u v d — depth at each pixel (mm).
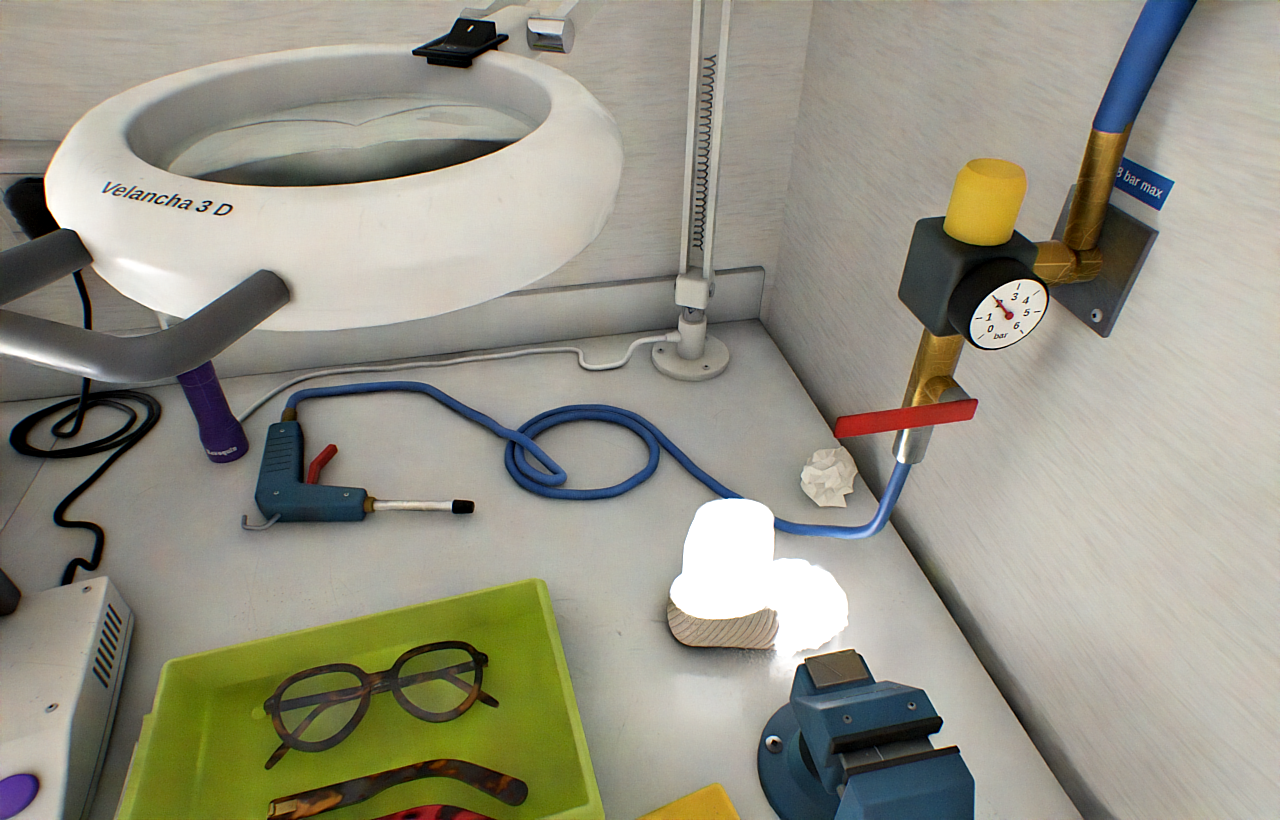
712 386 779
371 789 459
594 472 682
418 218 195
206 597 579
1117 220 394
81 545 618
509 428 728
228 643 549
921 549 632
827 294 740
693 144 674
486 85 292
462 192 200
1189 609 390
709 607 521
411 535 625
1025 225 465
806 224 766
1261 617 358
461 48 292
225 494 661
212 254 189
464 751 481
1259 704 368
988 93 482
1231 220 345
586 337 844
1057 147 432
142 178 201
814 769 480
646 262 820
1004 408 506
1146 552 409
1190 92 357
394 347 803
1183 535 386
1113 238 398
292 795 457
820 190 727
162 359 164
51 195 214
